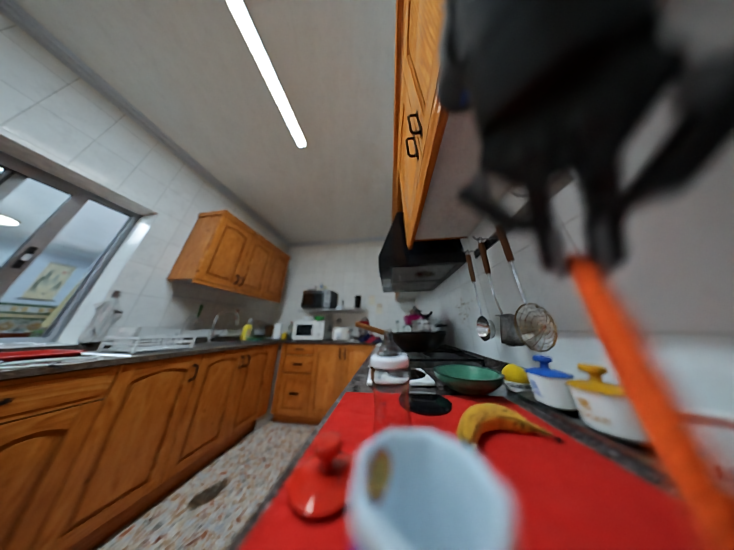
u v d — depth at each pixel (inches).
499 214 4.88
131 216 51.75
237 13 30.34
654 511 5.16
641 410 2.26
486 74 3.59
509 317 18.70
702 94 2.47
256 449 52.04
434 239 32.46
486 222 25.68
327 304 87.27
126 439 30.33
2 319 110.18
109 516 27.49
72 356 29.74
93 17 31.22
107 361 28.47
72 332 37.24
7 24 29.55
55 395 23.74
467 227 28.50
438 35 10.44
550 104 3.52
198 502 35.22
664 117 8.61
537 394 12.71
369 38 34.97
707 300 7.64
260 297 79.40
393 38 34.98
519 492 6.03
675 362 8.62
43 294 125.67
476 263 29.25
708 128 2.47
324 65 38.77
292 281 113.57
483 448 8.39
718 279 7.35
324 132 52.99
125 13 30.99
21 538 20.42
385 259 35.05
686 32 7.74
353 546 2.23
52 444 23.22
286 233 110.97
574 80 3.18
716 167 7.26
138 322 46.04
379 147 57.80
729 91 2.29
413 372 20.79
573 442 8.54
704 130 2.50
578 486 6.15
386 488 3.58
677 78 2.62
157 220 51.33
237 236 68.23
